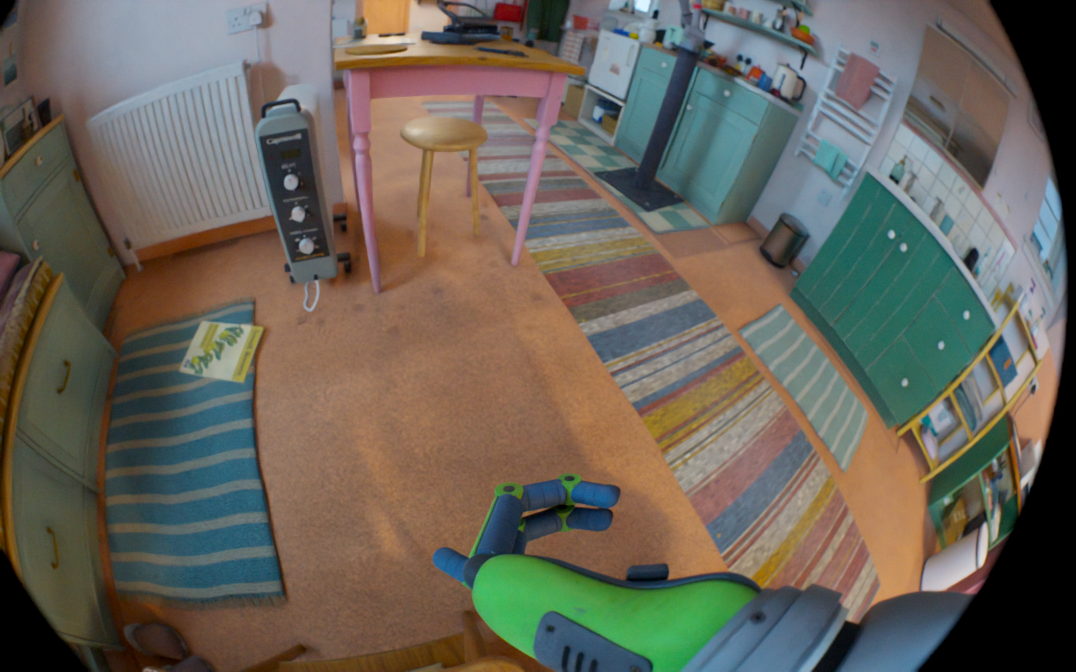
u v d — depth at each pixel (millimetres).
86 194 690
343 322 1044
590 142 2545
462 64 698
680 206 2007
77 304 523
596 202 1823
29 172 275
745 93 1439
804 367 1164
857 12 785
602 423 926
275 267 1160
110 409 589
